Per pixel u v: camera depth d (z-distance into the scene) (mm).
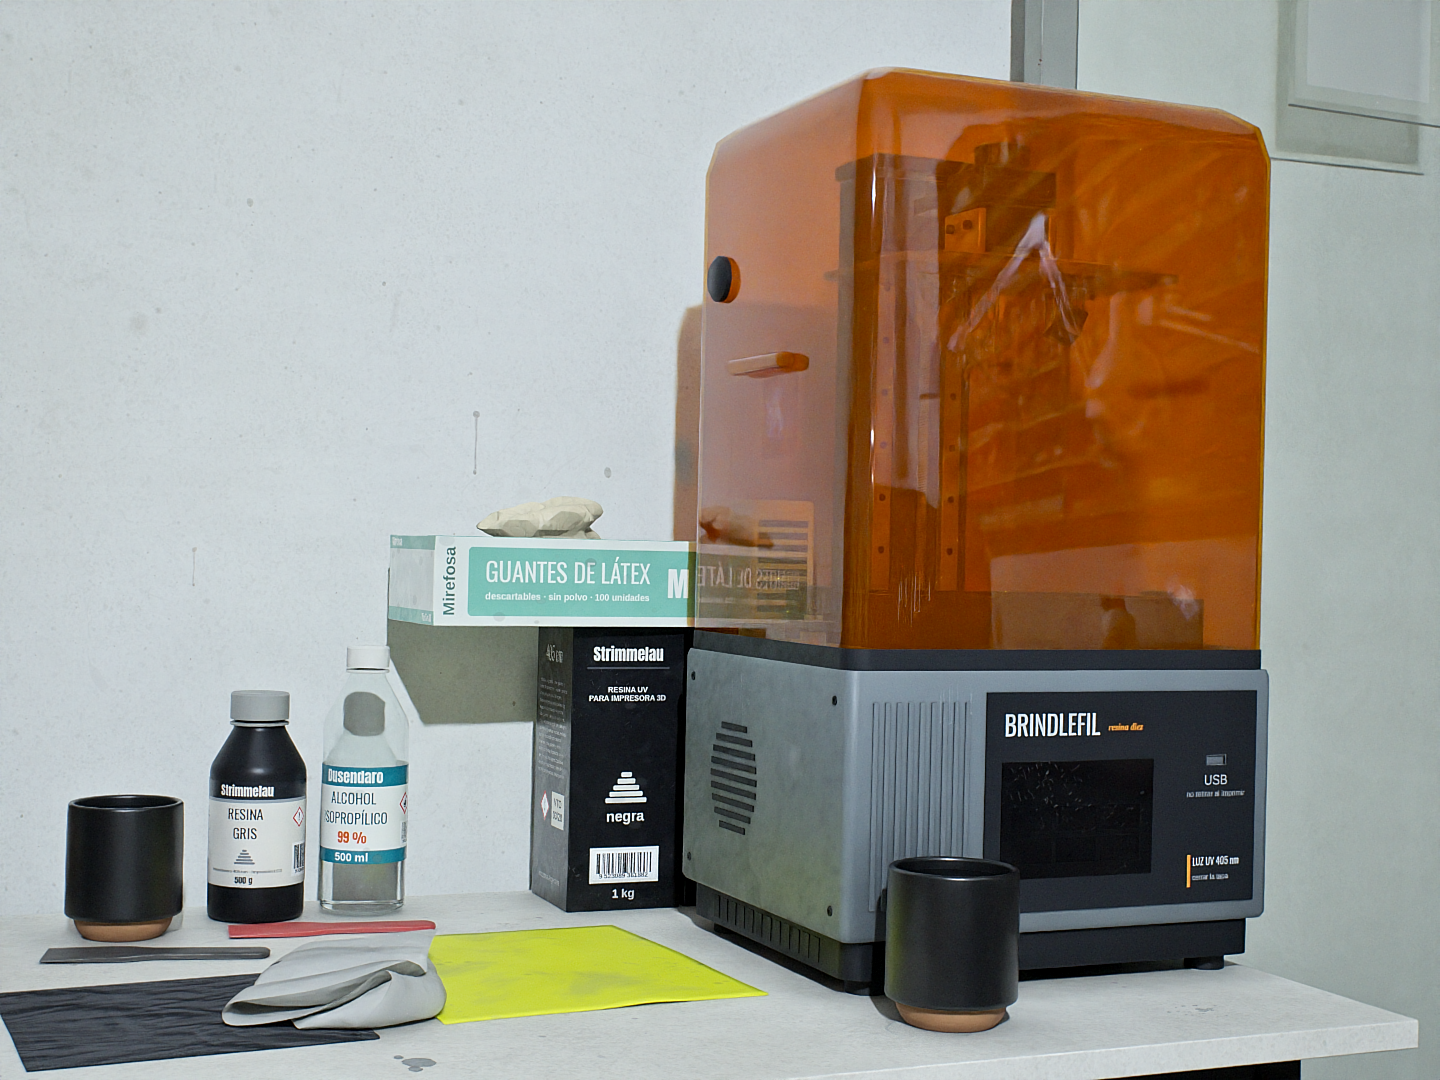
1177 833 1386
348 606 1665
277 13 1639
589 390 1748
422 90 1687
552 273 1734
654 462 1772
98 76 1584
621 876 1598
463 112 1702
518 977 1330
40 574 1569
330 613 1659
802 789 1345
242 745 1513
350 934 1475
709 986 1323
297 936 1461
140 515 1599
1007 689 1333
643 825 1604
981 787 1326
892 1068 1131
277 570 1642
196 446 1616
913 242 1525
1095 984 1364
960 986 1201
